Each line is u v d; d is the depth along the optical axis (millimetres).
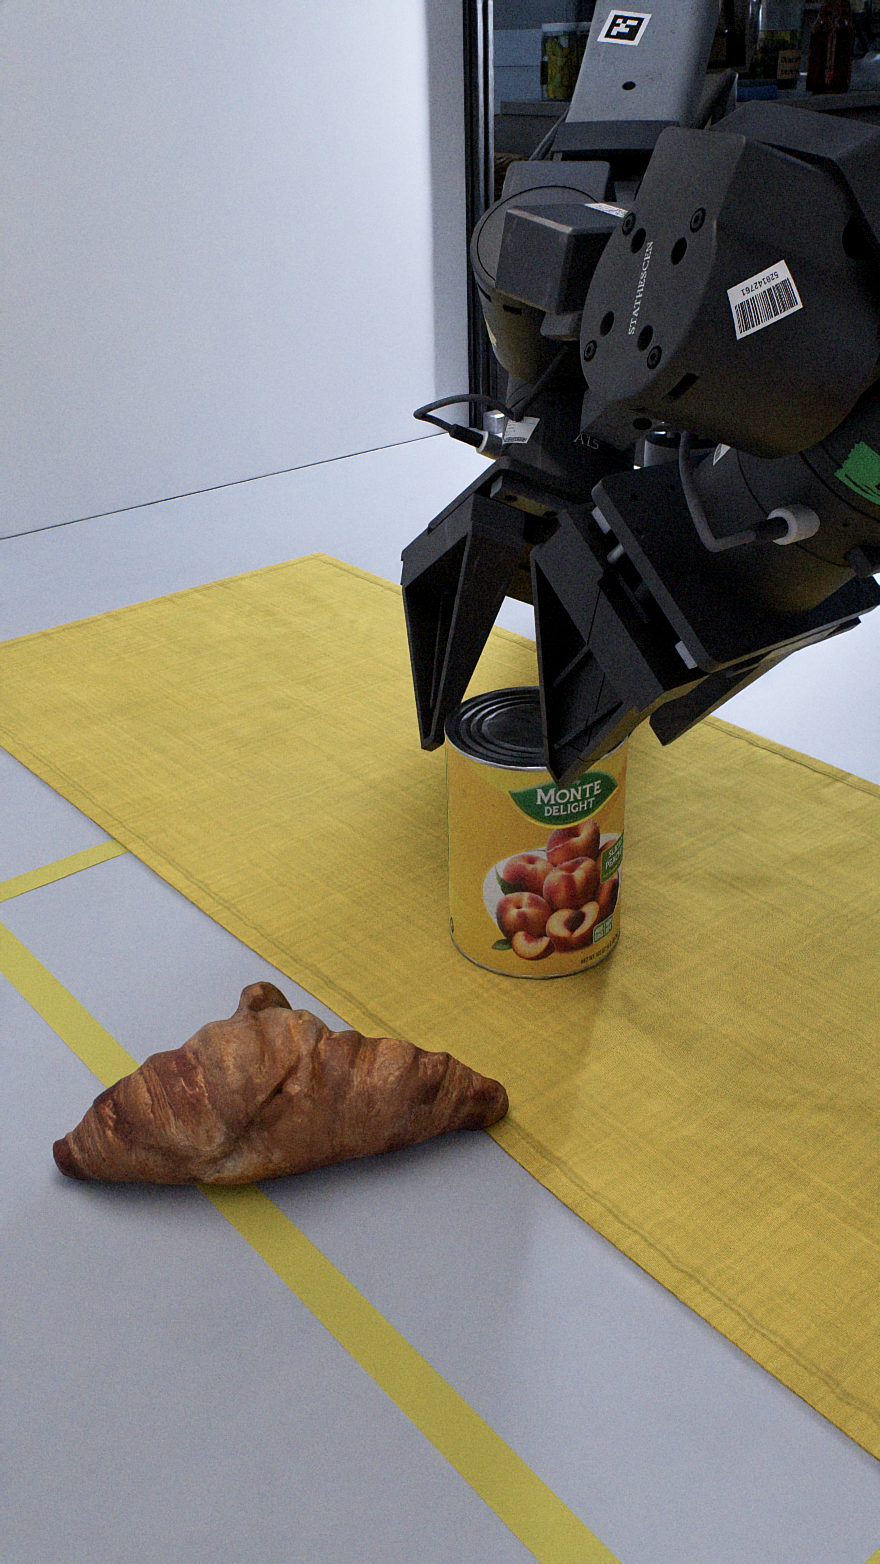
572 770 514
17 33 994
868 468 402
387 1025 564
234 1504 385
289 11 1118
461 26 1225
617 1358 423
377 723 808
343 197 1211
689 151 360
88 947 620
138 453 1173
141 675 876
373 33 1173
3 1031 569
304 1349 429
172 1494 388
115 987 594
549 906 571
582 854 563
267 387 1230
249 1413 410
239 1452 399
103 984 596
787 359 360
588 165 573
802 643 483
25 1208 483
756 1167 490
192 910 644
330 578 1021
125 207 1090
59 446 1126
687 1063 539
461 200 1291
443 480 1237
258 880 663
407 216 1260
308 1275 454
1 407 1084
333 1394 415
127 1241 469
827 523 420
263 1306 444
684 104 683
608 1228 467
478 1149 503
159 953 615
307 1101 472
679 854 674
